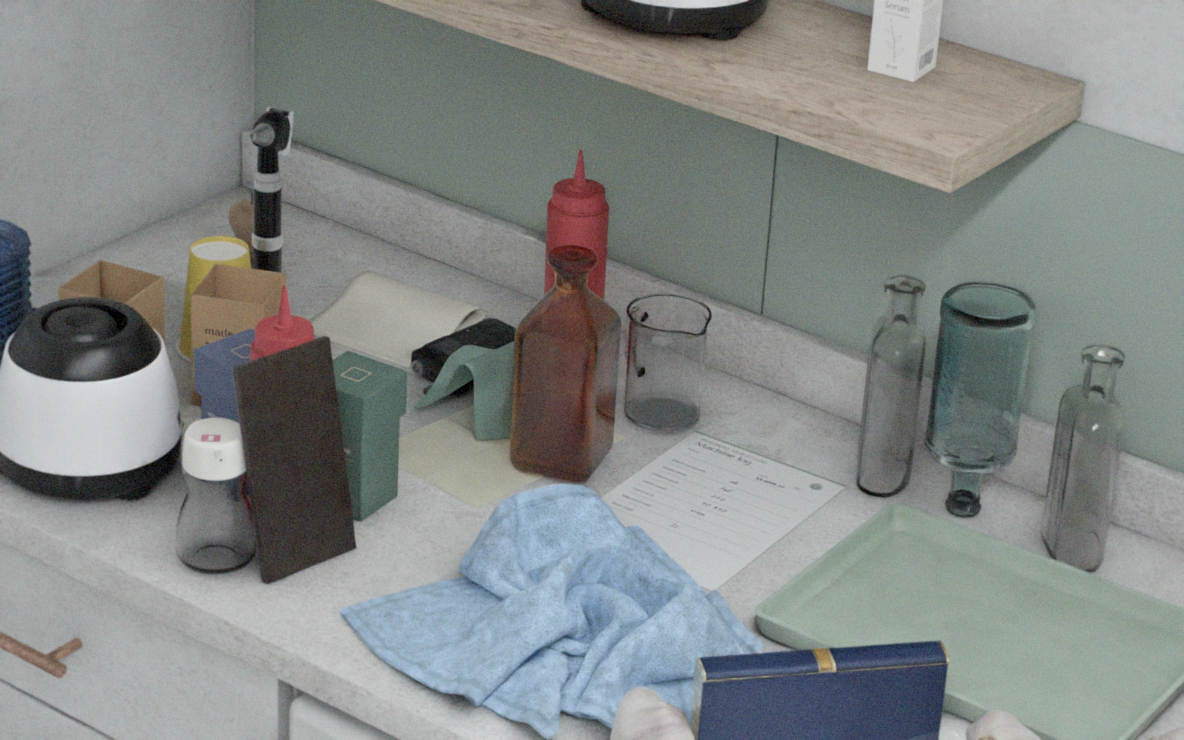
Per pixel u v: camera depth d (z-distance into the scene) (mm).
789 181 2580
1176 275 2380
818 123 2290
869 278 2564
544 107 2720
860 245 2558
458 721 2185
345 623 2292
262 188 2672
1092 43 2358
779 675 2109
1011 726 2125
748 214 2620
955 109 2305
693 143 2630
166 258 2827
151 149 2859
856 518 2470
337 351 2681
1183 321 2390
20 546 2413
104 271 2584
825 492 2502
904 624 2320
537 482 2495
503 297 2792
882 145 2261
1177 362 2407
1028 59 2398
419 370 2630
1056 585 2380
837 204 2558
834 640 2295
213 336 2546
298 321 2352
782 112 2307
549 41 2424
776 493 2497
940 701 2148
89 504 2426
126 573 2341
